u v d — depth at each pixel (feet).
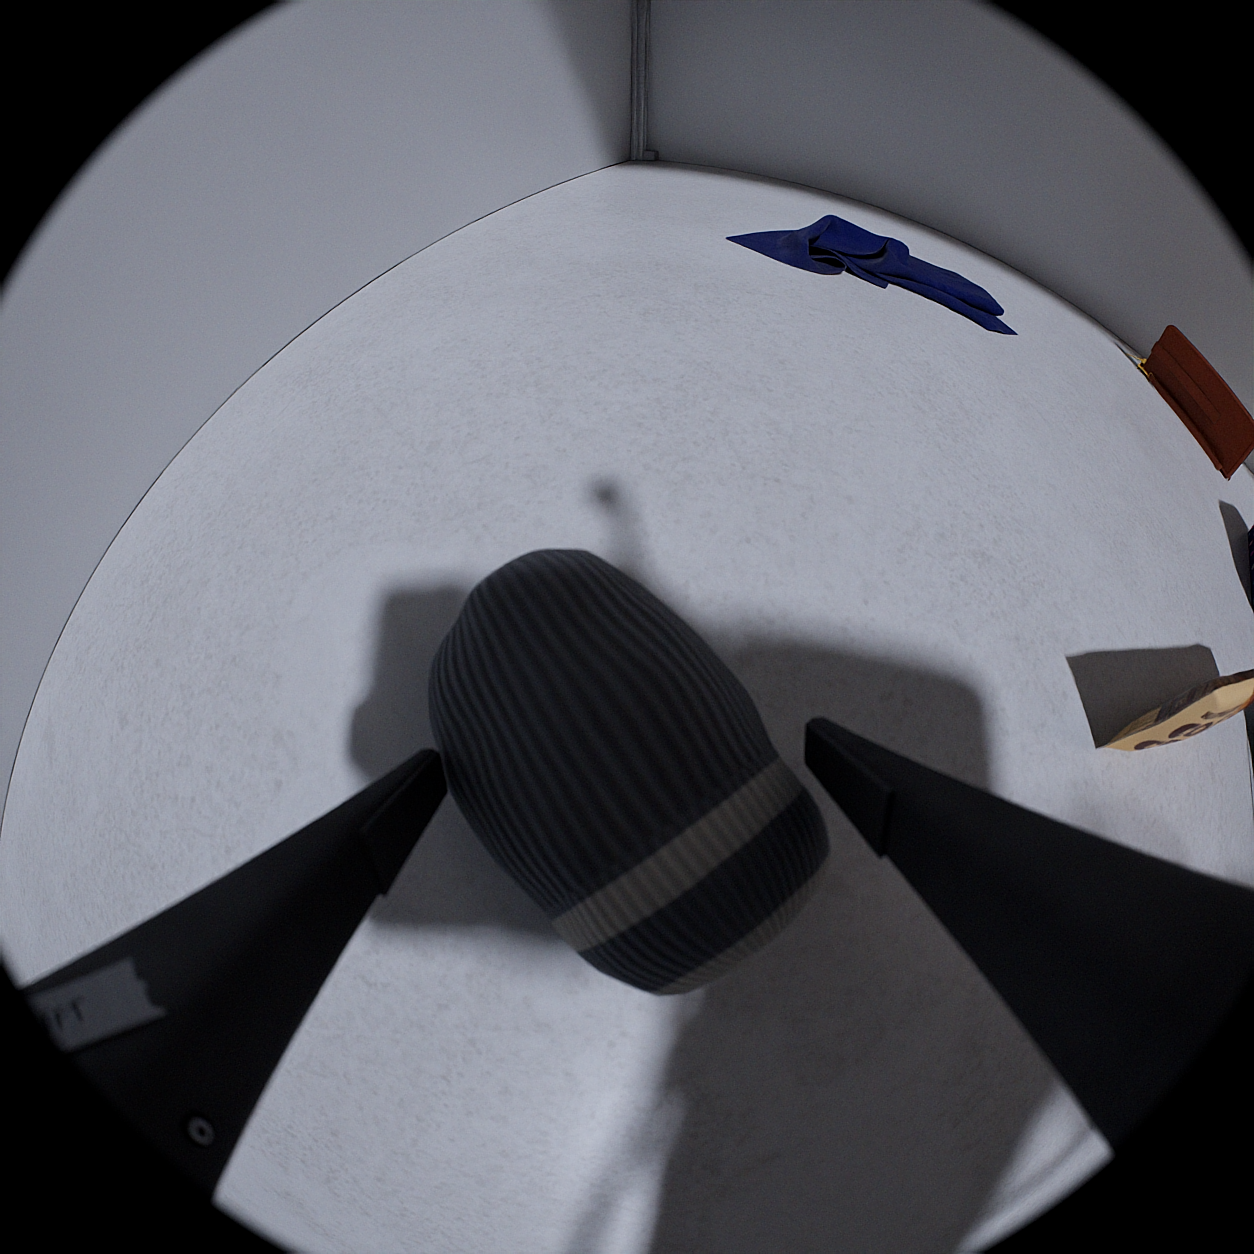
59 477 0.388
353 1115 0.240
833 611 0.501
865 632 0.489
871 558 0.534
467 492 0.572
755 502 0.568
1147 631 0.495
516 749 0.275
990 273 1.230
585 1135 0.259
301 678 0.456
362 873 0.191
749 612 0.499
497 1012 0.318
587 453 0.602
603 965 0.236
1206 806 0.346
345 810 0.214
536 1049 0.303
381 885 0.202
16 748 0.342
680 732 0.262
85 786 0.356
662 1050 0.306
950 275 1.074
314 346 0.793
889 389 0.704
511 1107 0.271
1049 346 0.945
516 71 0.804
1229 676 0.256
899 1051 0.287
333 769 0.413
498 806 0.276
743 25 0.869
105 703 0.419
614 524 0.548
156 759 0.395
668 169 1.560
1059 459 0.666
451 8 0.425
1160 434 0.834
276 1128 0.203
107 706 0.417
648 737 0.258
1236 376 0.786
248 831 0.373
